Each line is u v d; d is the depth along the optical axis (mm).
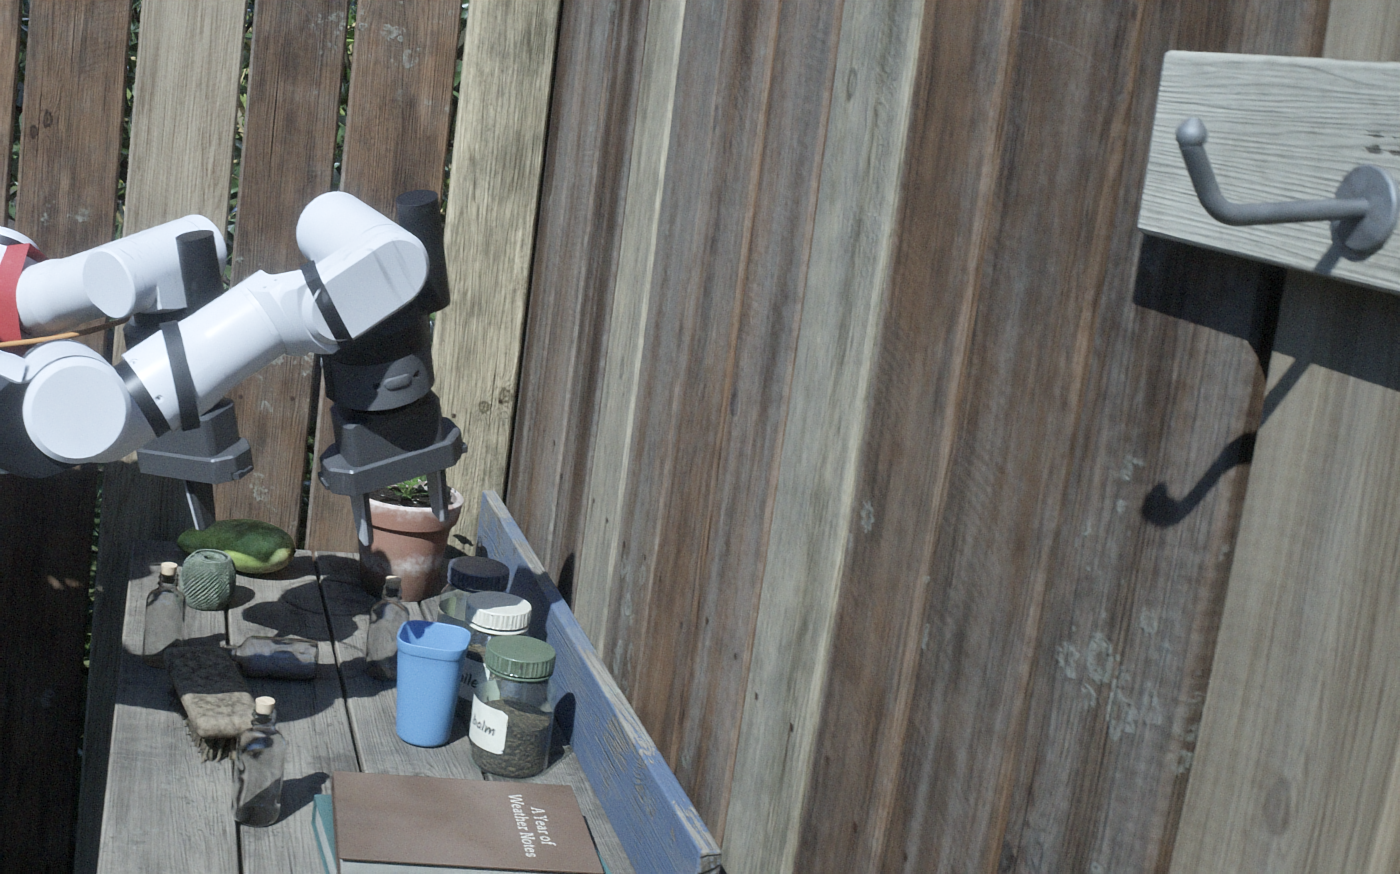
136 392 1191
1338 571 571
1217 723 630
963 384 885
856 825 947
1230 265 650
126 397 1158
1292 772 583
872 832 926
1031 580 782
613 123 1638
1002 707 797
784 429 1129
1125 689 694
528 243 1923
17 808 1963
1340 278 555
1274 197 593
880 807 921
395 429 1301
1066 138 787
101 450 1152
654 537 1391
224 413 1451
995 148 867
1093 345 746
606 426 1572
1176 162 657
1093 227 756
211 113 1865
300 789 1317
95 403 1149
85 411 1148
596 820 1311
